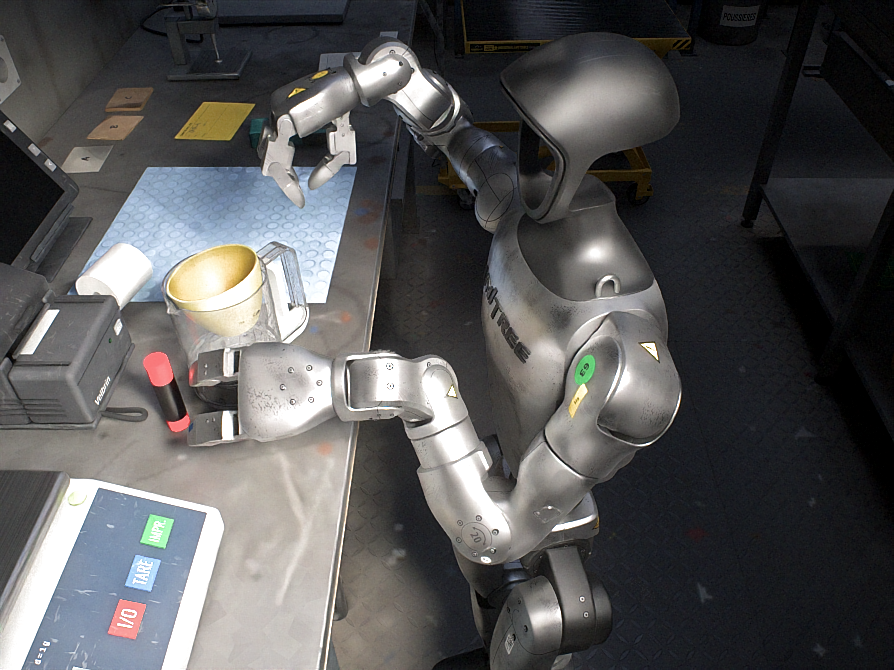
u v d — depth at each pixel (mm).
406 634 1597
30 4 1329
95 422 836
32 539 617
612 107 556
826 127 3247
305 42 1682
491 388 850
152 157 1306
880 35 1750
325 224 1139
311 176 808
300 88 748
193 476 797
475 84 3607
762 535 1760
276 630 670
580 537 920
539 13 2531
